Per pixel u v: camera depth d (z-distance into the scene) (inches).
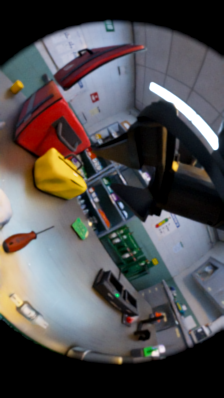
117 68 39.74
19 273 2.51
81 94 55.91
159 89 46.66
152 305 35.33
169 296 35.83
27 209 6.25
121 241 76.49
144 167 87.42
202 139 49.56
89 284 7.22
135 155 2.26
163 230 78.87
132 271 69.64
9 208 3.50
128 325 4.28
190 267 67.60
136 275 75.29
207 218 2.58
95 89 56.76
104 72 41.28
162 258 75.29
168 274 71.48
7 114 4.52
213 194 2.32
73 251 8.98
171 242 76.51
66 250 8.14
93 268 9.84
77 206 16.34
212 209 2.36
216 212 2.27
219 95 14.40
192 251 72.00
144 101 75.96
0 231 2.87
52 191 10.00
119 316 5.47
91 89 55.08
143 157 2.47
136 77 52.62
